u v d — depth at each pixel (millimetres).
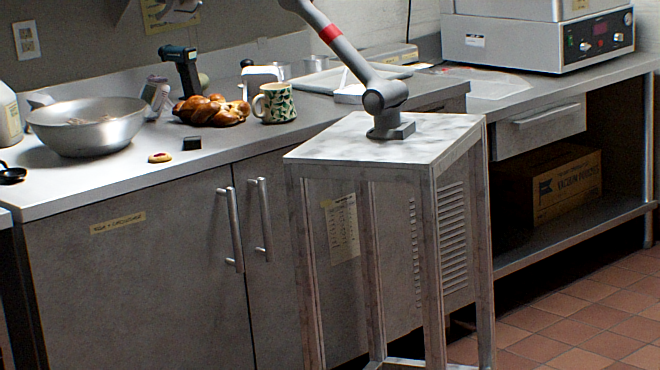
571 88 3740
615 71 3887
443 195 3464
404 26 4205
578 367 3451
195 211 2856
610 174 4500
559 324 3746
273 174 2997
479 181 2980
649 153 4190
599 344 3587
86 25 3359
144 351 2839
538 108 3668
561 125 3764
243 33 3736
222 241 2931
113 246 2719
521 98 3623
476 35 4046
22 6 3217
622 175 4459
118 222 2714
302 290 2828
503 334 3706
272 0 3786
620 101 4366
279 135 2974
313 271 2824
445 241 3514
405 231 3388
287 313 3127
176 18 3141
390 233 3330
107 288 2731
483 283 3078
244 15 3724
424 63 4246
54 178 2735
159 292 2833
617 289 3980
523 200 4079
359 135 2849
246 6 3722
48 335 2651
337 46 2812
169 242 2823
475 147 2960
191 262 2879
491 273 3088
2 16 3185
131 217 2735
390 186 3291
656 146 4305
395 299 3400
